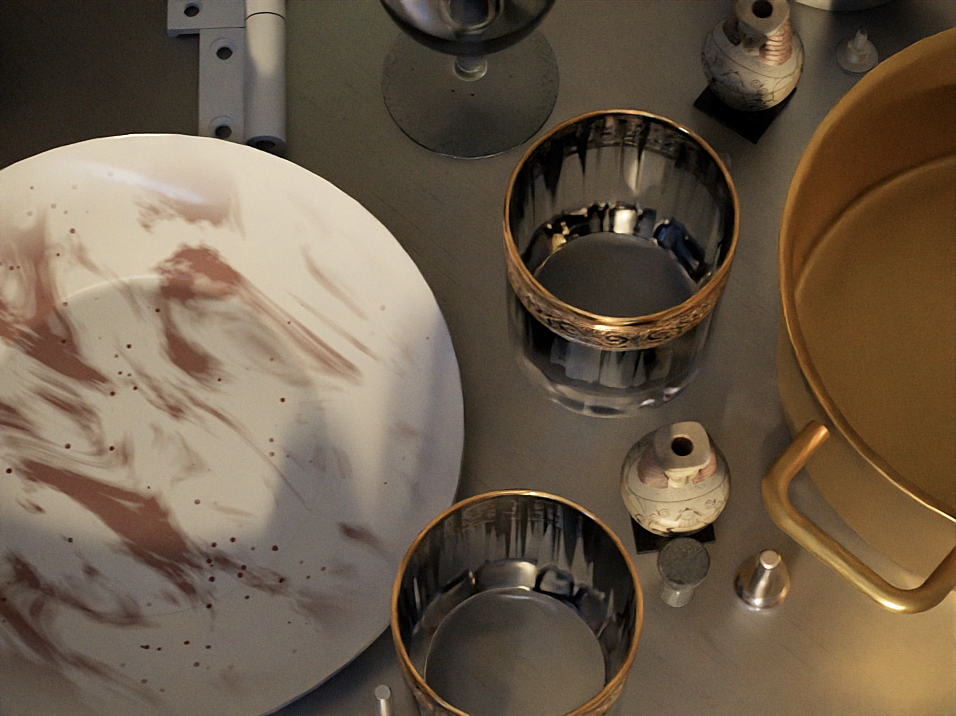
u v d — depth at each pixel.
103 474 0.867
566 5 0.940
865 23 0.936
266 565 0.854
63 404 0.876
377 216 0.909
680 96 0.926
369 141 0.920
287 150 0.919
